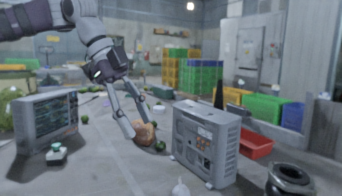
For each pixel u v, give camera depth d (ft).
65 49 28.089
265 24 20.860
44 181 2.358
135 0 33.231
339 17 11.048
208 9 40.389
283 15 19.208
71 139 3.495
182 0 38.404
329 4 11.409
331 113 3.108
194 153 2.574
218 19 37.866
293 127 7.958
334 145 3.099
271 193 1.898
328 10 11.467
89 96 6.840
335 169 2.856
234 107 4.512
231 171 2.371
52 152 2.697
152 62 36.192
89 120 4.483
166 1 36.500
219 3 37.778
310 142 3.390
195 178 2.525
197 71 19.829
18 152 2.914
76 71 15.520
